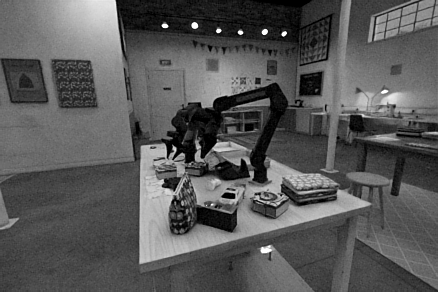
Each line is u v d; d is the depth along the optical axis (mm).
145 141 4482
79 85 3711
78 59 3657
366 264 1534
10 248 1789
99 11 3617
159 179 1045
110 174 3566
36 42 3425
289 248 1715
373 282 1384
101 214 2300
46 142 3750
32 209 2442
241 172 1053
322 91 6714
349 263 845
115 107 4001
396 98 4789
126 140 4186
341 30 3002
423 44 4247
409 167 3580
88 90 3771
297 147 5210
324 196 788
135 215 2264
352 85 5748
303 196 763
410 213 2174
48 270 1544
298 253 1657
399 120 4175
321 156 4368
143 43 5889
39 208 2462
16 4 3255
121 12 5571
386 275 1436
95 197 2715
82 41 3624
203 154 869
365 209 763
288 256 1628
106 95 3911
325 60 6492
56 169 3875
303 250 1689
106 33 3715
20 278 1479
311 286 1365
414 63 4415
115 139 4116
